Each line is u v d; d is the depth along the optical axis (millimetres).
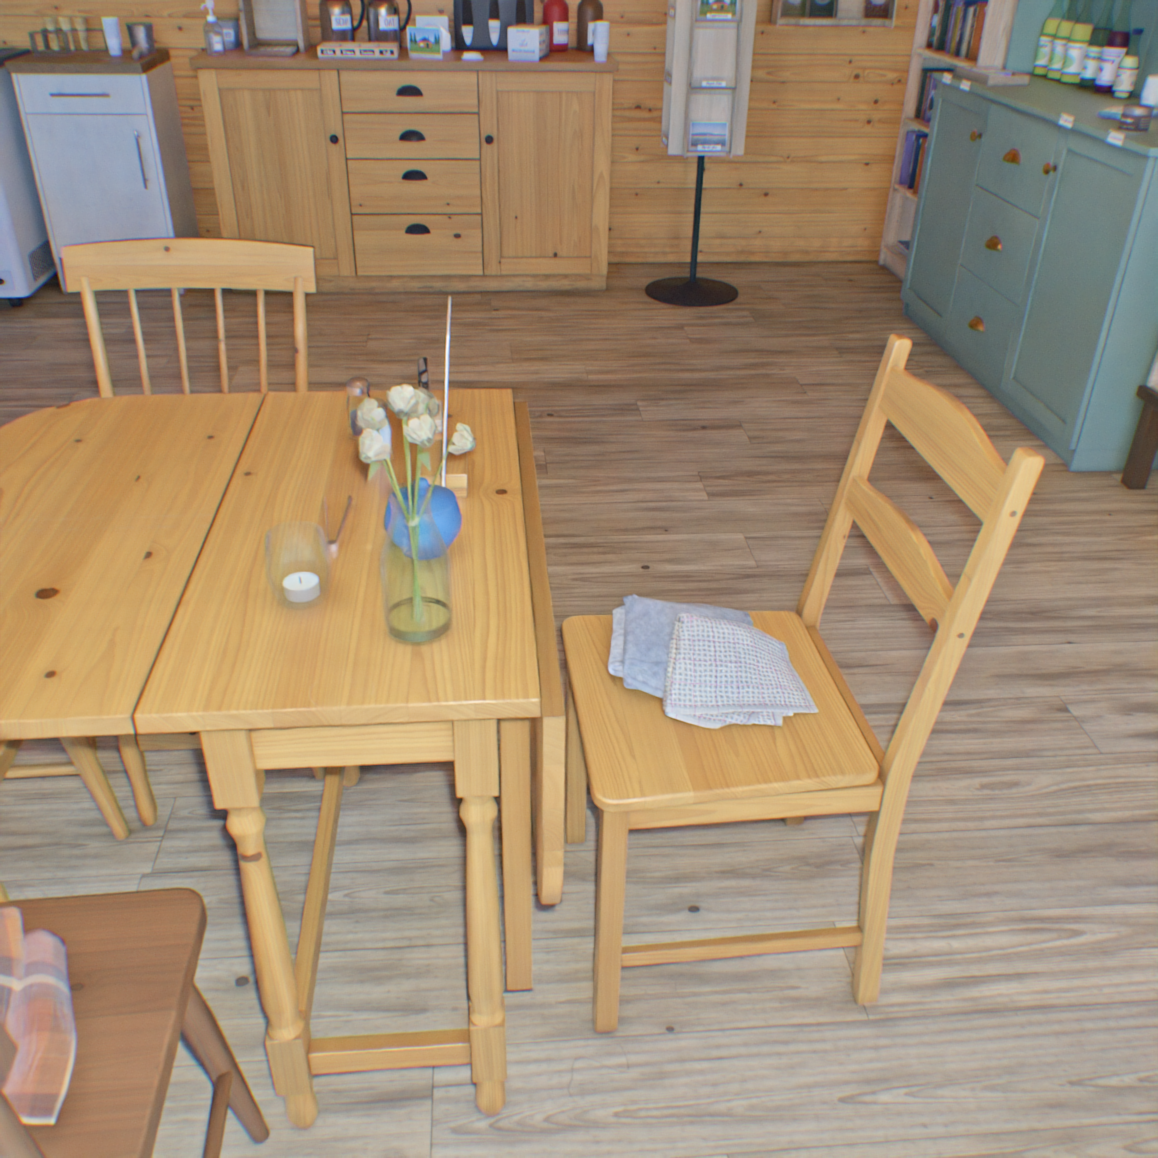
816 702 1523
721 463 3241
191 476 1441
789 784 1383
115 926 1168
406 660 1098
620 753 1423
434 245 4487
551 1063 1544
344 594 1201
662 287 4682
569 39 4545
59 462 1471
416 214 4421
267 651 1107
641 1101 1497
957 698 2284
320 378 3764
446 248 4498
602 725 1472
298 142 4244
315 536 1310
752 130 4826
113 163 4267
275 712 1028
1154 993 1663
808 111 4806
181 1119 1463
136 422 1588
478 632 1142
